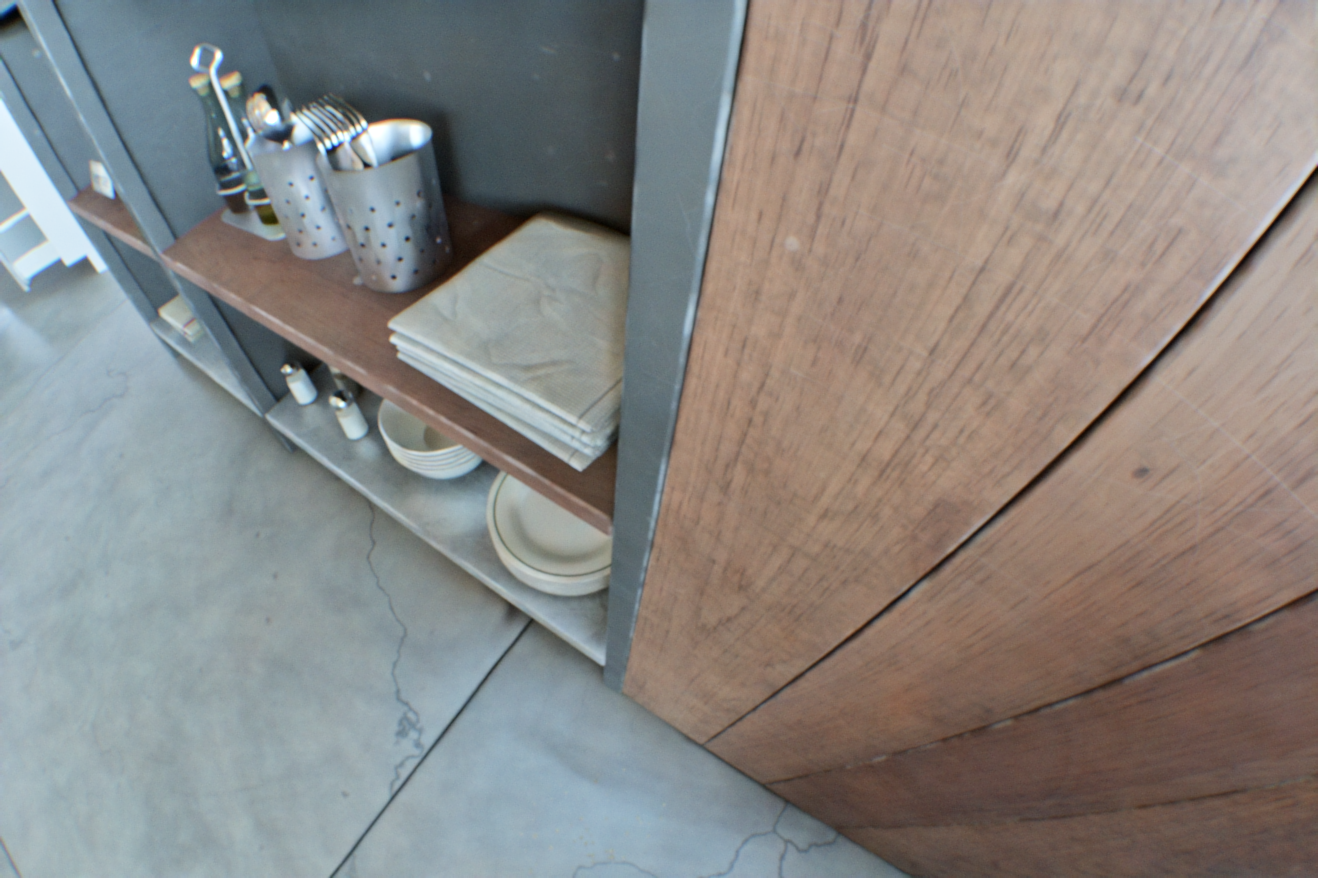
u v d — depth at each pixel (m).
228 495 0.915
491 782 0.724
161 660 0.778
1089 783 0.245
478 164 0.495
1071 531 0.156
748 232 0.154
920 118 0.099
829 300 0.156
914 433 0.174
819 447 0.208
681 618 0.428
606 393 0.365
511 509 0.709
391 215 0.400
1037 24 0.066
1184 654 0.151
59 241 1.125
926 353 0.148
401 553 0.869
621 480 0.321
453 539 0.746
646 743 0.751
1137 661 0.169
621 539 0.382
